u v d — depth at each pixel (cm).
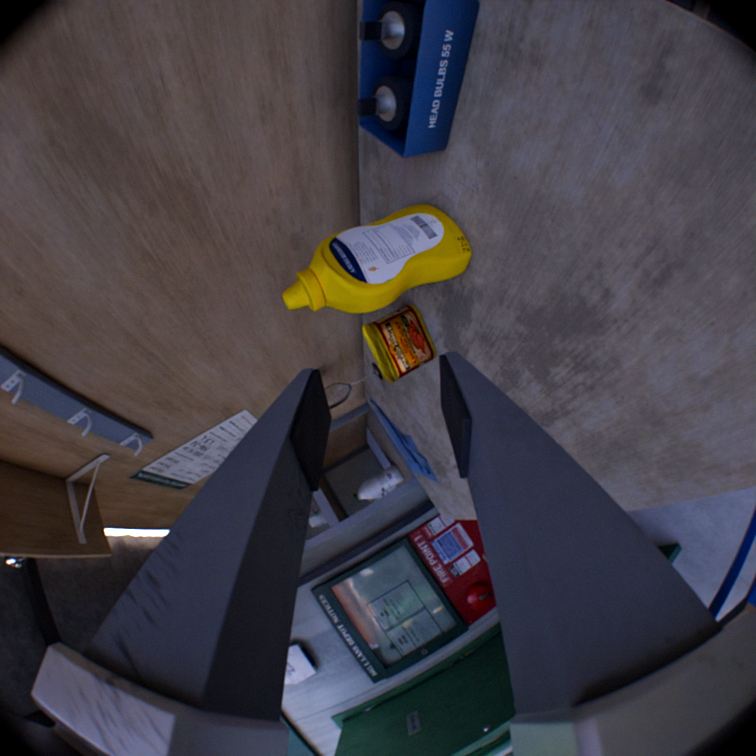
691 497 16.9
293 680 136.1
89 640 54.2
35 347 29.0
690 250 11.4
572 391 26.7
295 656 143.4
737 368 11.1
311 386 8.6
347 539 181.0
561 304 23.3
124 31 10.4
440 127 21.6
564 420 29.5
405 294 48.9
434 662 147.7
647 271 14.9
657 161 10.4
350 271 26.7
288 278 52.0
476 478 6.5
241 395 74.0
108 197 23.5
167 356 49.1
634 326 17.7
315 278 26.8
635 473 22.5
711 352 12.6
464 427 6.6
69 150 16.4
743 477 11.9
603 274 18.2
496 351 35.2
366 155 36.1
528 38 11.1
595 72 9.7
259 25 17.0
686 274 12.4
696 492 16.3
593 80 10.2
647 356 17.6
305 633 155.0
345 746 96.6
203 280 41.8
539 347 28.3
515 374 33.9
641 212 13.2
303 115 29.1
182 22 12.9
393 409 92.8
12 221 16.5
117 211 25.5
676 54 5.1
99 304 32.8
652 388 18.2
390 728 102.1
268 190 35.9
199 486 106.0
